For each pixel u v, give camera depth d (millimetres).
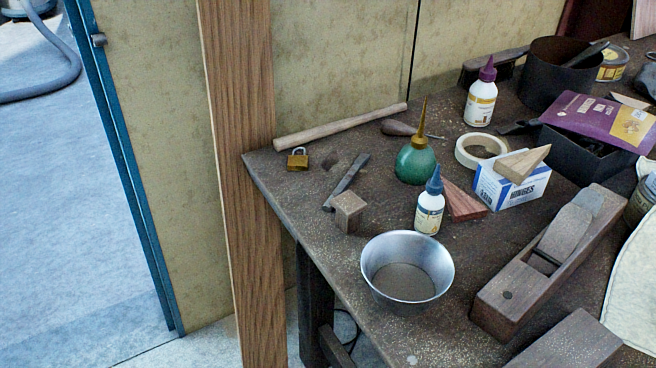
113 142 1238
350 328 1764
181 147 1297
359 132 1157
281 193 1010
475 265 885
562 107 1058
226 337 1734
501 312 744
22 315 1788
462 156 1069
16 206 2174
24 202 2192
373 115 1176
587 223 813
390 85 1528
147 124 1214
